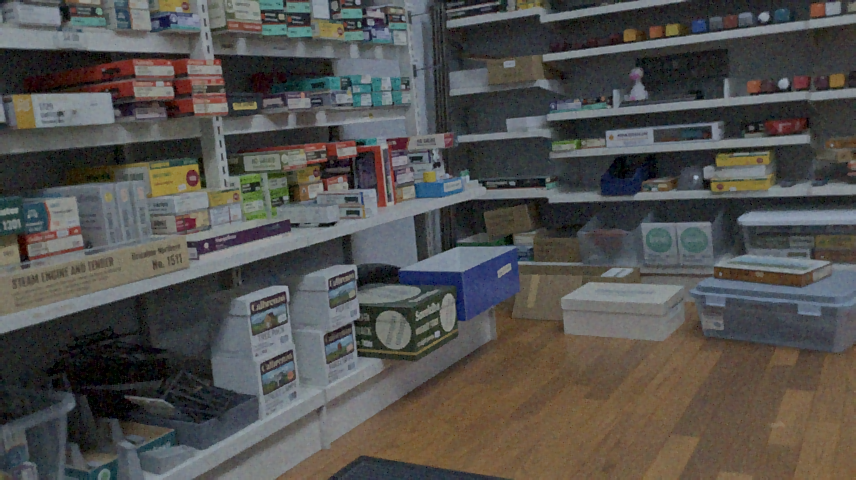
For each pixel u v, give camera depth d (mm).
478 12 2875
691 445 1497
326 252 2453
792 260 2152
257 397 1464
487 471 1467
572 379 1919
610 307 2217
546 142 3087
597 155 2725
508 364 2078
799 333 2013
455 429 1678
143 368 1477
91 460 1350
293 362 1551
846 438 1467
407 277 1982
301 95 1818
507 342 2277
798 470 1362
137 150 1848
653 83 2819
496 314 2607
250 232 1476
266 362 1484
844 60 2543
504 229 2917
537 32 3031
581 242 2698
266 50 1822
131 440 1345
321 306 1623
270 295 1497
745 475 1361
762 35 2648
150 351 1499
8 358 1577
